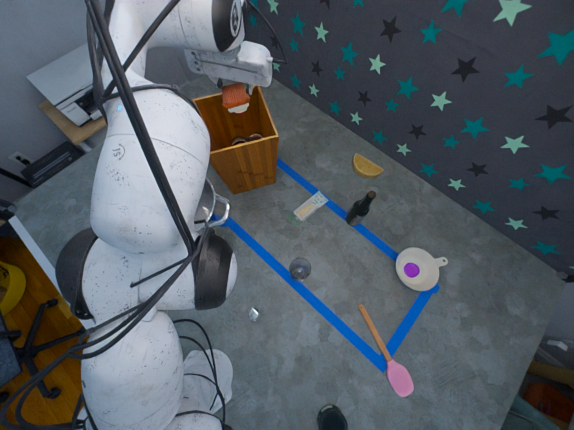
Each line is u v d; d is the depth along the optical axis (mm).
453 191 903
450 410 689
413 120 808
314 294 803
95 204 219
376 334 749
